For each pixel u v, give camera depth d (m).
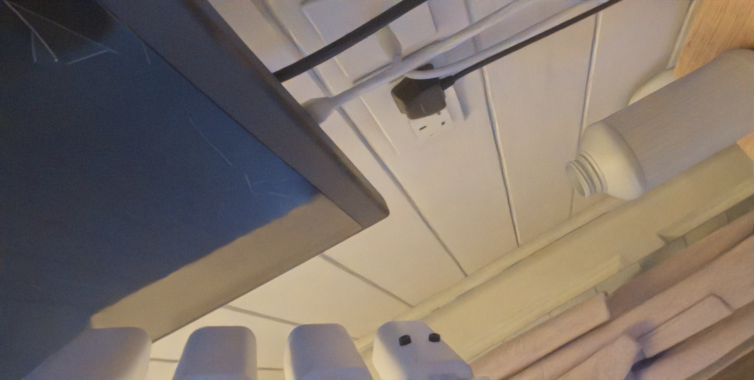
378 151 0.528
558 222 1.135
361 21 0.363
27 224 0.183
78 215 0.191
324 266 0.698
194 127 0.184
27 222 0.182
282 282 0.673
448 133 0.567
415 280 0.959
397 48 0.352
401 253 0.805
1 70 0.135
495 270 1.131
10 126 0.149
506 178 0.771
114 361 0.081
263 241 0.274
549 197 0.951
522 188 0.838
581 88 0.640
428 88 0.424
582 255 1.171
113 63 0.148
